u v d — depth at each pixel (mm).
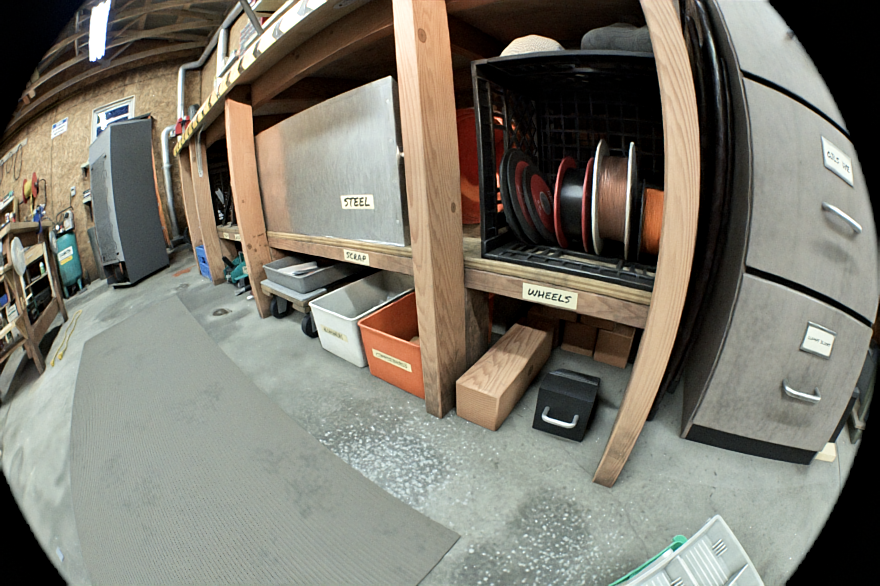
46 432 367
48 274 1557
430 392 600
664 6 143
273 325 1036
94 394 614
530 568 314
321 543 366
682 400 543
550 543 345
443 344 559
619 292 402
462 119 793
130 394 649
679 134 213
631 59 280
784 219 221
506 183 501
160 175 2893
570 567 300
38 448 285
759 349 303
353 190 676
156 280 1816
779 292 258
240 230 962
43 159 1176
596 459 470
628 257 482
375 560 344
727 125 276
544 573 302
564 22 511
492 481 468
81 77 1083
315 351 873
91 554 154
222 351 883
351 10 469
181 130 1289
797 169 170
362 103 567
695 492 335
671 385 494
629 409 353
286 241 949
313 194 777
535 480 457
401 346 642
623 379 652
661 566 137
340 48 533
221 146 1647
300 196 820
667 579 132
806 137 126
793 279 231
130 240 1678
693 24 223
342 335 779
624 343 665
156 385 704
